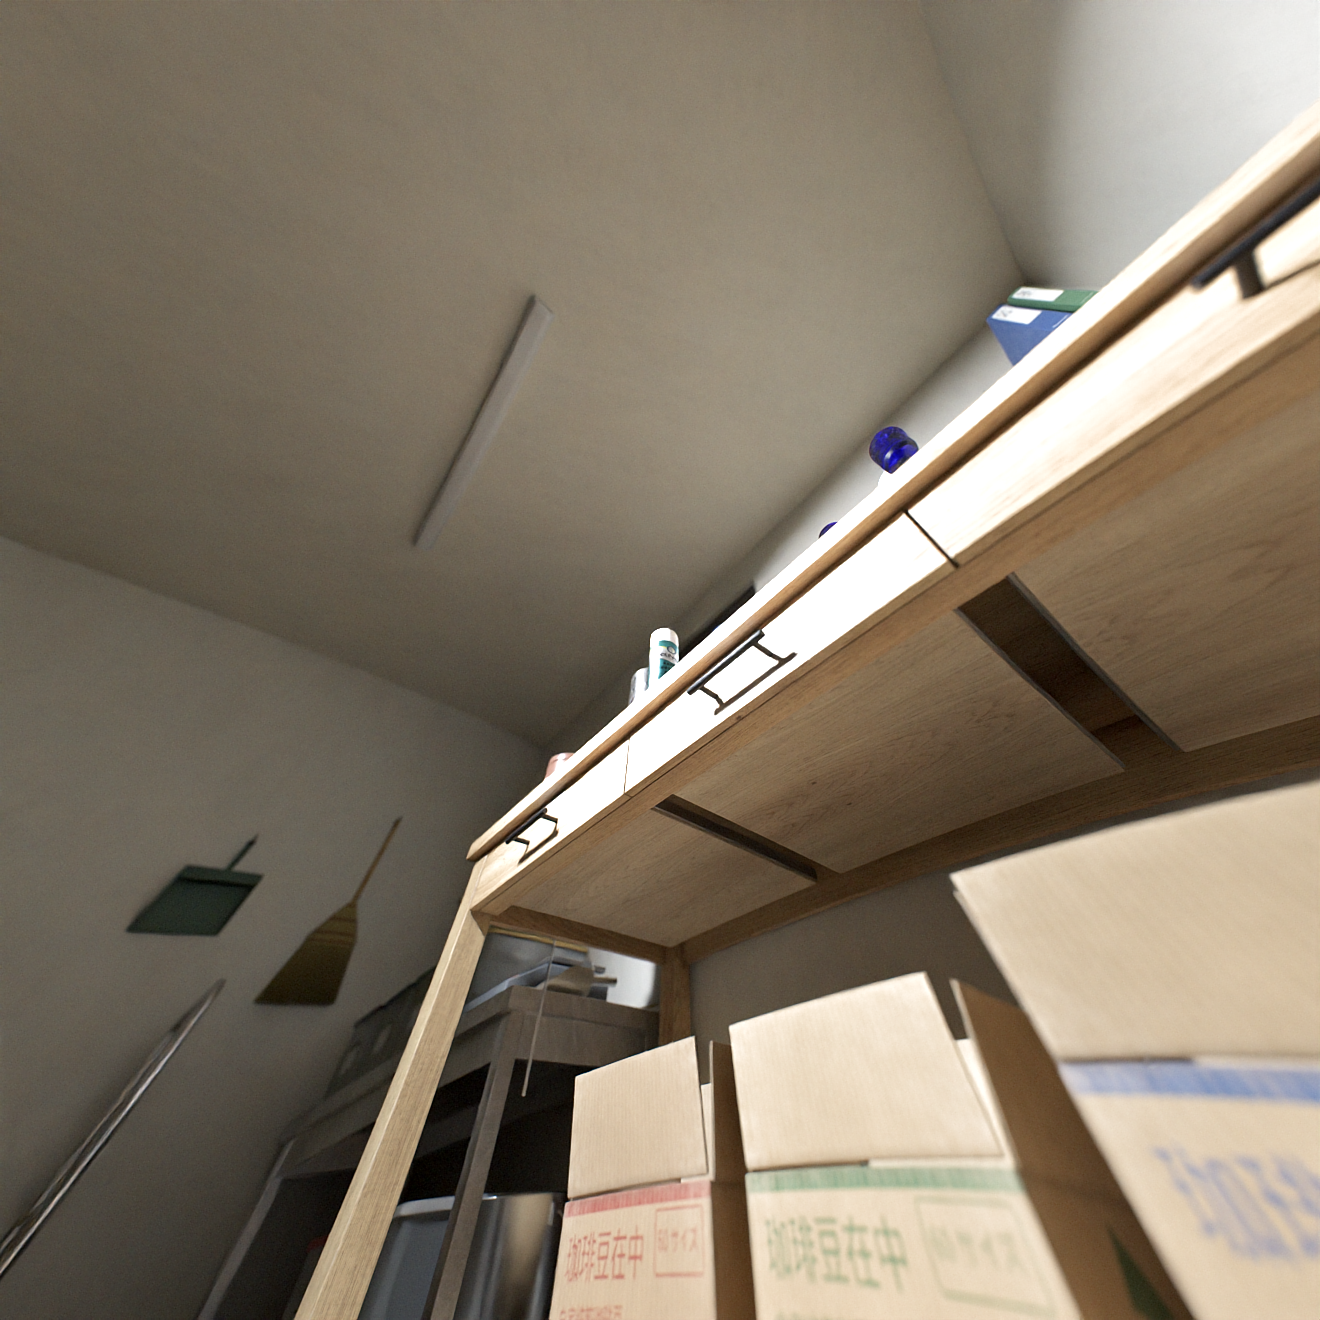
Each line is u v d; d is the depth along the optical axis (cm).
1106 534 49.0
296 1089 193.4
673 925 118.6
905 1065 42.6
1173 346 43.2
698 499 224.2
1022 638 72.8
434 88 150.3
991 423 52.6
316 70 150.3
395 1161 81.5
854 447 210.6
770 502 225.9
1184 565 51.7
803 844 92.0
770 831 88.6
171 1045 153.2
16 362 196.8
